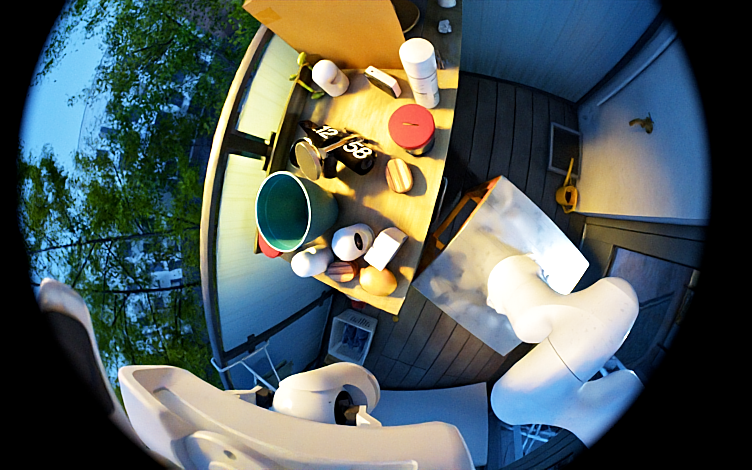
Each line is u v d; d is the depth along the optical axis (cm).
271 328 78.8
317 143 50.3
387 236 38.8
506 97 110.0
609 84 43.6
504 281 35.1
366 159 44.9
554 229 36.5
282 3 29.7
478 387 81.5
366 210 51.7
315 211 40.2
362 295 50.0
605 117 53.1
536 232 38.8
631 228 33.9
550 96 91.1
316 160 41.7
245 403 5.6
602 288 9.6
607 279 9.7
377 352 128.3
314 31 40.2
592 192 65.9
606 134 53.6
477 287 43.5
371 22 34.1
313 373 11.5
